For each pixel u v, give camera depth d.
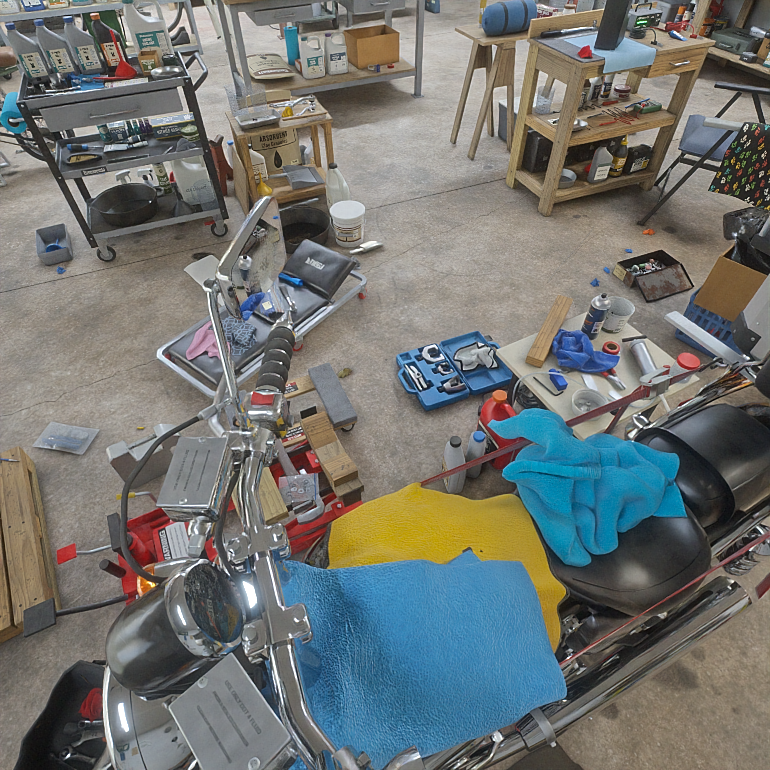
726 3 4.725
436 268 2.799
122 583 1.604
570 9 3.197
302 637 0.447
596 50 2.595
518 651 0.627
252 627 0.439
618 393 1.746
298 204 3.091
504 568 0.688
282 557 0.518
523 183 3.236
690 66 2.731
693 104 4.249
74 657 1.532
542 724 1.172
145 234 3.095
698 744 1.357
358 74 4.252
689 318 2.395
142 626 0.437
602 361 1.824
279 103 3.061
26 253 2.986
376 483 1.907
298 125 2.865
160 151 2.688
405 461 1.969
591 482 0.897
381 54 4.339
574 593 0.885
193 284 2.751
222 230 3.024
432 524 0.715
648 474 0.914
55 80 2.419
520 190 3.352
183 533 1.664
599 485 0.909
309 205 3.081
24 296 2.713
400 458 1.979
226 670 0.379
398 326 2.489
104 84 2.435
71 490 1.916
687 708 1.411
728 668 1.474
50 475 1.962
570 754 1.348
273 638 0.435
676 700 1.424
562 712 1.183
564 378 1.798
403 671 0.574
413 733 0.548
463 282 2.710
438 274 2.762
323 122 2.906
